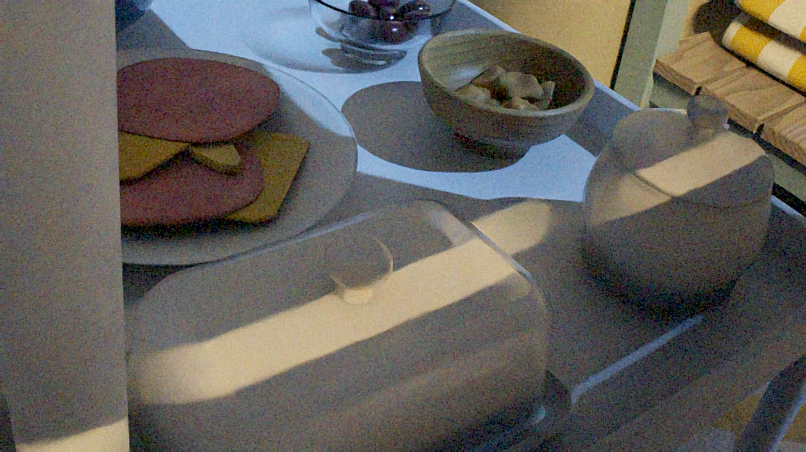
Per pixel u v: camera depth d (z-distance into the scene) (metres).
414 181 0.488
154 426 0.311
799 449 0.875
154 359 0.303
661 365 0.367
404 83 0.580
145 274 0.419
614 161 0.394
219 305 0.307
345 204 0.469
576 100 0.476
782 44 1.052
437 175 0.493
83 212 0.144
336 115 0.505
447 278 0.320
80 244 0.146
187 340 0.294
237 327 0.298
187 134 0.474
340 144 0.482
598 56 1.138
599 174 0.403
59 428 0.165
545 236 0.447
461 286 0.316
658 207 0.370
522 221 0.458
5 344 0.160
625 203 0.382
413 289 0.315
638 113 0.417
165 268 0.423
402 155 0.509
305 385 0.276
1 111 0.133
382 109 0.552
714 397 0.327
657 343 0.379
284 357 0.286
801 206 1.281
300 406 0.271
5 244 0.146
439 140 0.523
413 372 0.285
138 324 0.313
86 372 0.160
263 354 0.287
